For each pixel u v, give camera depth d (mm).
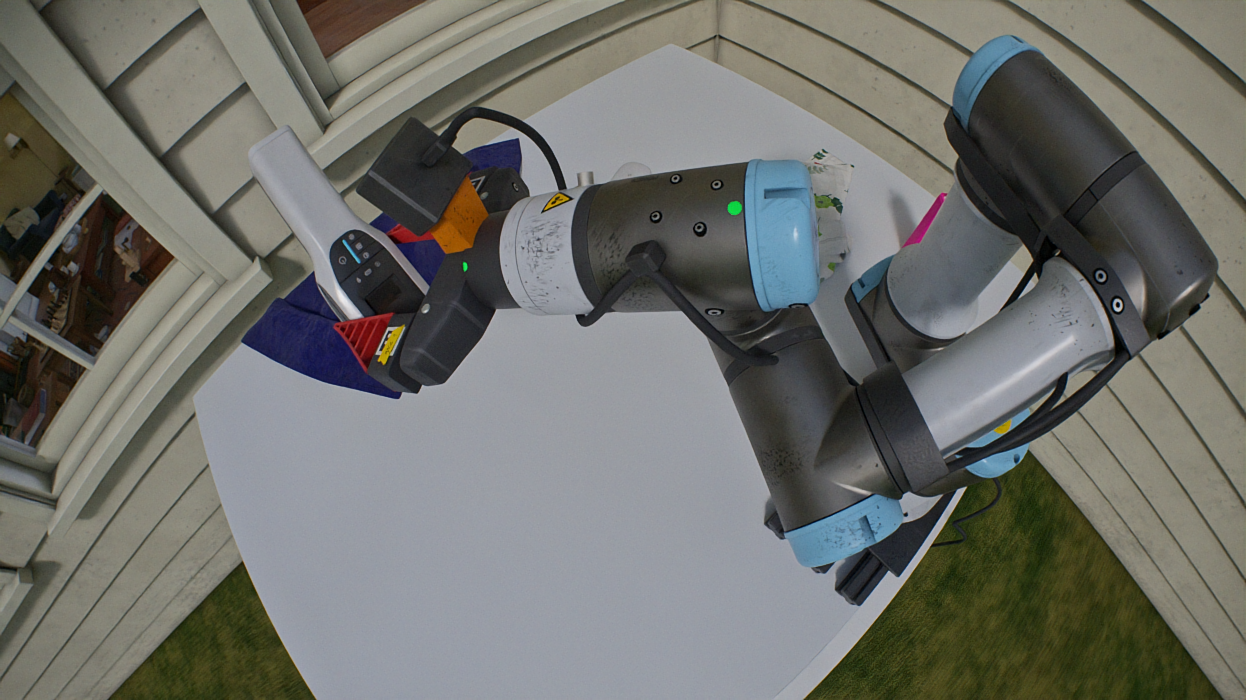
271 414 592
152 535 856
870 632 1089
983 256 238
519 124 197
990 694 891
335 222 292
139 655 956
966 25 692
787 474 211
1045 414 140
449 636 450
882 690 990
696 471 527
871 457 187
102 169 398
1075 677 815
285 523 514
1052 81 139
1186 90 336
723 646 432
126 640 866
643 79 873
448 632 452
